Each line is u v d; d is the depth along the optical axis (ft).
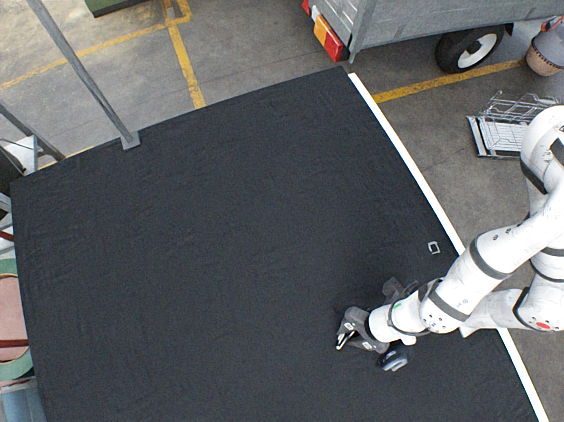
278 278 2.738
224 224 2.904
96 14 7.361
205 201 2.981
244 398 2.387
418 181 3.111
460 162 6.015
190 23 7.302
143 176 3.065
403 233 2.902
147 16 7.417
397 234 2.898
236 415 2.338
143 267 2.746
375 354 2.521
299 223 2.920
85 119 6.238
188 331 2.564
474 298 1.378
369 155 3.193
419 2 3.883
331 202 3.000
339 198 3.016
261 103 3.401
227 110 3.361
